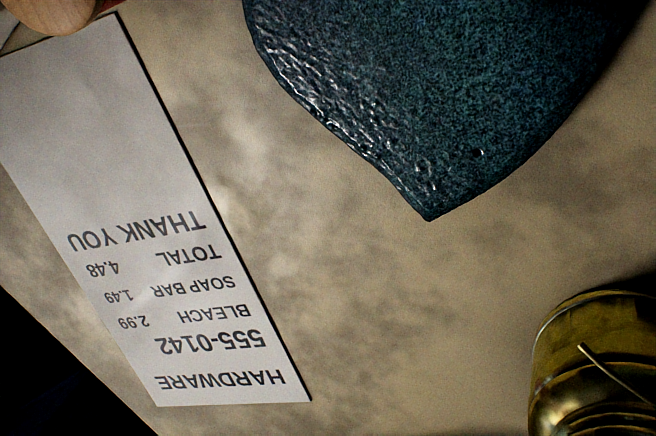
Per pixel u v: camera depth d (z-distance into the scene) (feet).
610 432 0.504
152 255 0.775
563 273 0.619
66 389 5.155
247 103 0.628
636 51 0.498
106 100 0.675
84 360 0.936
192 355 0.849
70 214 0.781
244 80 0.616
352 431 0.835
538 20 0.479
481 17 0.490
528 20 0.481
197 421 0.929
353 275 0.700
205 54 0.615
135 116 0.674
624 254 0.589
